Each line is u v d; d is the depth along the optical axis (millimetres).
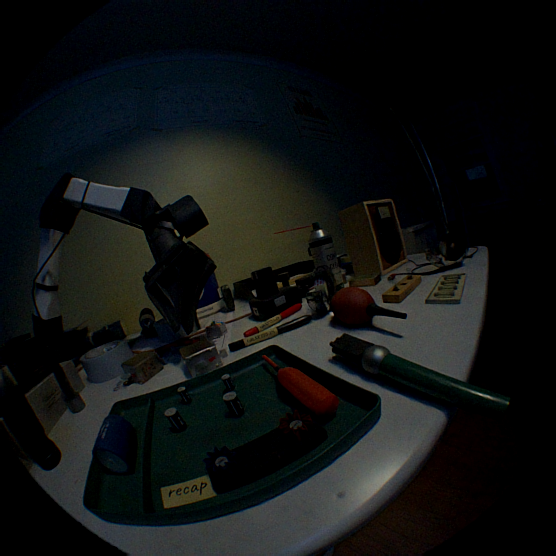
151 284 249
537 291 563
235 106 837
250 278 808
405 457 53
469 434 299
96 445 51
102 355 219
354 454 70
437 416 67
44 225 194
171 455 83
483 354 627
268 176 905
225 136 809
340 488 51
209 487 59
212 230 771
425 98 1354
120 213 273
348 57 915
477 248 320
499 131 838
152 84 604
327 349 203
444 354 113
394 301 258
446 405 70
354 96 1457
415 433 65
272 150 926
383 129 1629
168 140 681
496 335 661
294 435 85
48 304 214
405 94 1371
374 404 95
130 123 580
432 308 193
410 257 529
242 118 854
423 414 74
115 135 551
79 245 504
